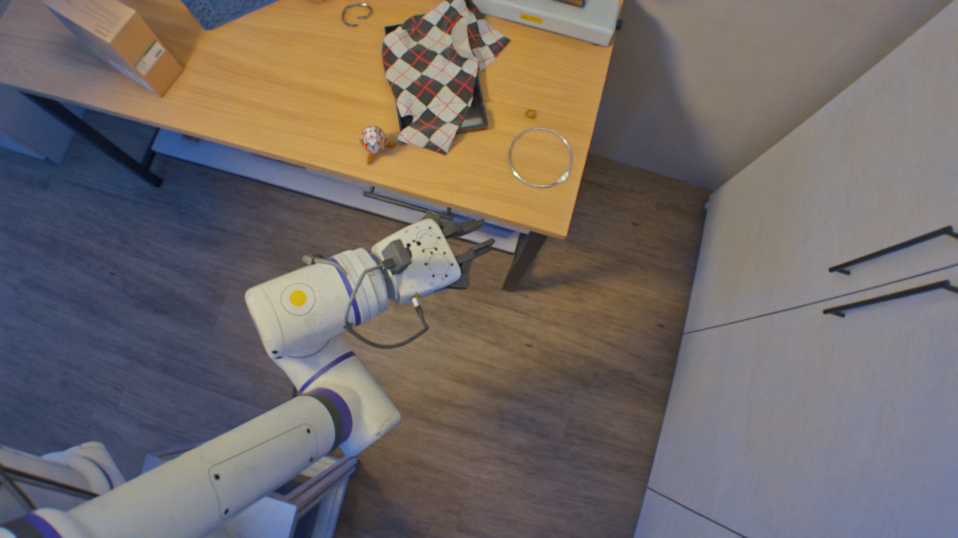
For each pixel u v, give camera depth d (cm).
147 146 199.9
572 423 180.4
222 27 112.1
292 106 108.1
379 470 176.5
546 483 176.2
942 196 77.6
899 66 95.7
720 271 162.7
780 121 145.8
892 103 96.2
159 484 49.0
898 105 94.1
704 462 136.1
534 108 108.5
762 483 107.2
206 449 56.5
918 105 87.9
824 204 114.2
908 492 68.1
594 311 188.5
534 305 188.8
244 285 189.0
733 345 140.5
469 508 174.2
